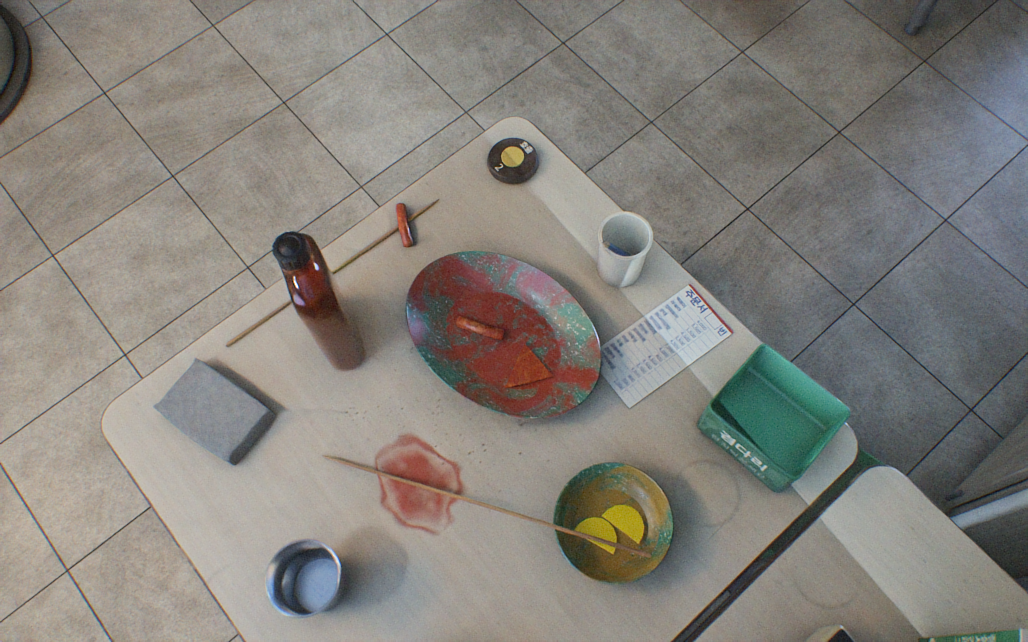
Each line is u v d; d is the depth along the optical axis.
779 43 2.006
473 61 1.995
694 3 2.055
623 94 1.954
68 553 1.572
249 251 1.809
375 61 1.998
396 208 1.004
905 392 1.674
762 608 0.840
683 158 1.887
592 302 0.968
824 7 2.046
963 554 0.858
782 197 1.846
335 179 1.875
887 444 1.634
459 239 1.001
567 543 0.852
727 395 0.921
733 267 1.782
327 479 0.894
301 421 0.918
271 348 0.951
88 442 1.653
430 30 2.032
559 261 0.989
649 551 0.851
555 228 1.005
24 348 1.729
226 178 1.879
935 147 1.891
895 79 1.962
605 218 1.010
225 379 0.914
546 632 0.833
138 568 1.561
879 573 0.851
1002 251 1.790
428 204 1.020
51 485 1.621
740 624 0.834
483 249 0.996
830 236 1.808
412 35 2.026
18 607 1.537
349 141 1.913
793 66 1.980
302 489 0.890
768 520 0.873
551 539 0.868
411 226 1.008
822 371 1.692
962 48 1.994
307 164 1.891
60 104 1.960
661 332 0.951
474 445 0.906
